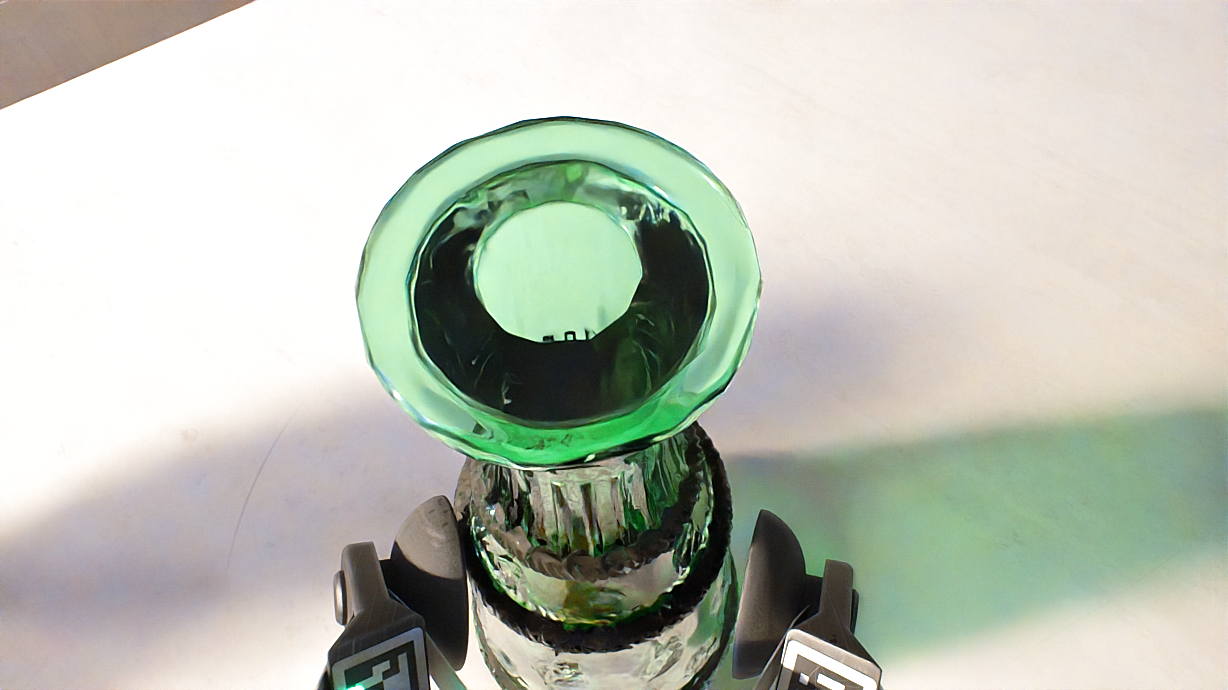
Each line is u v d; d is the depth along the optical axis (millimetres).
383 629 152
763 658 180
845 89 499
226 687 349
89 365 418
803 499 384
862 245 448
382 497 386
